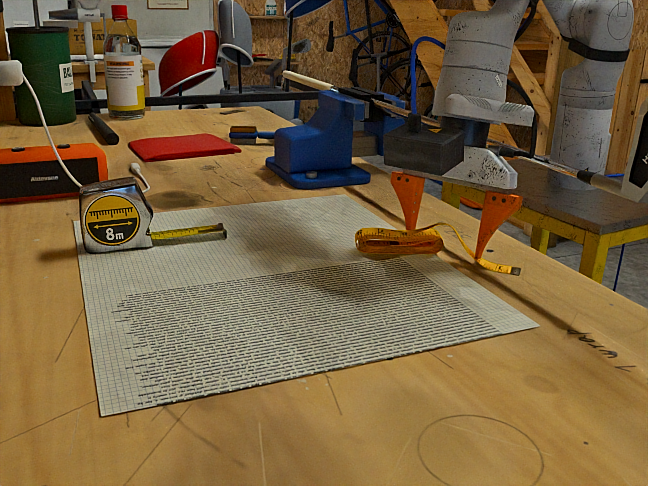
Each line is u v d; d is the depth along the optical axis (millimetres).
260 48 5859
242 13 1687
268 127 1403
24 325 545
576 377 491
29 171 847
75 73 3007
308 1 1885
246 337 534
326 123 992
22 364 487
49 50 1318
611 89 1047
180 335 534
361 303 600
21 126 1362
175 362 495
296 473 384
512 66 3319
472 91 643
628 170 531
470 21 636
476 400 460
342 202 895
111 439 408
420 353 520
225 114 1542
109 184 688
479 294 624
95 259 681
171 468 385
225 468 386
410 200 723
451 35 655
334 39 5714
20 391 454
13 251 700
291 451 403
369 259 702
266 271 664
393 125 1026
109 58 1394
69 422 423
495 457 402
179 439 411
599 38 1004
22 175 845
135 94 1432
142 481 373
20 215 814
